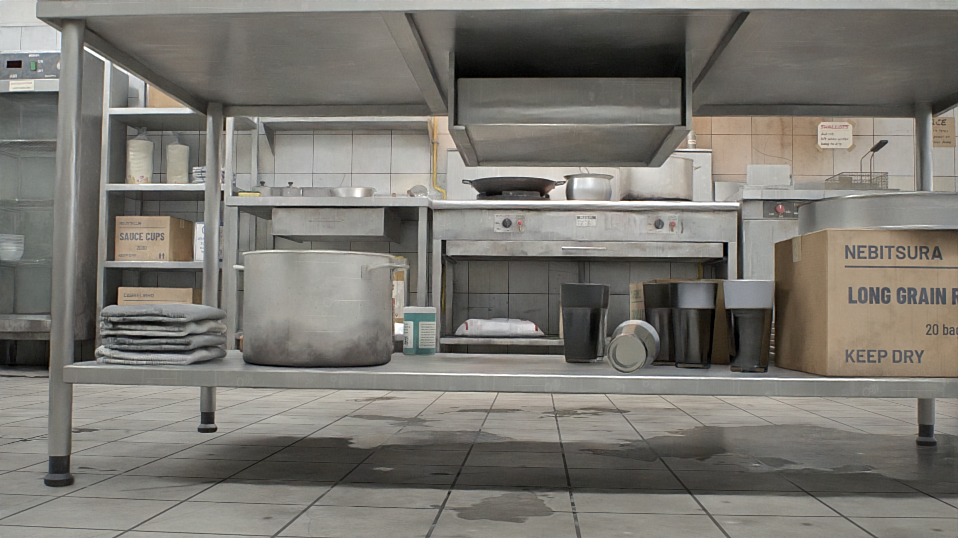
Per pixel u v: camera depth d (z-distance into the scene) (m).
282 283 1.573
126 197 4.540
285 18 1.609
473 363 1.777
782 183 4.318
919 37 1.658
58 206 1.529
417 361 1.825
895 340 1.475
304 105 2.286
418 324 2.088
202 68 1.946
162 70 1.964
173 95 2.082
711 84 1.941
